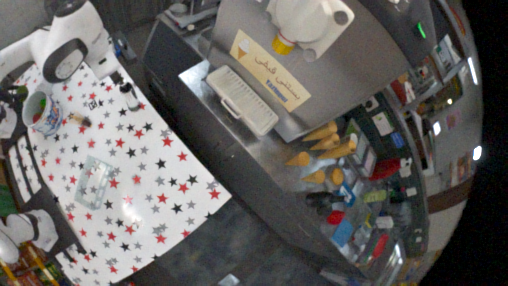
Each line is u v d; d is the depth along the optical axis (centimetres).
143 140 67.5
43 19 121.5
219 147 90.4
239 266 106.2
